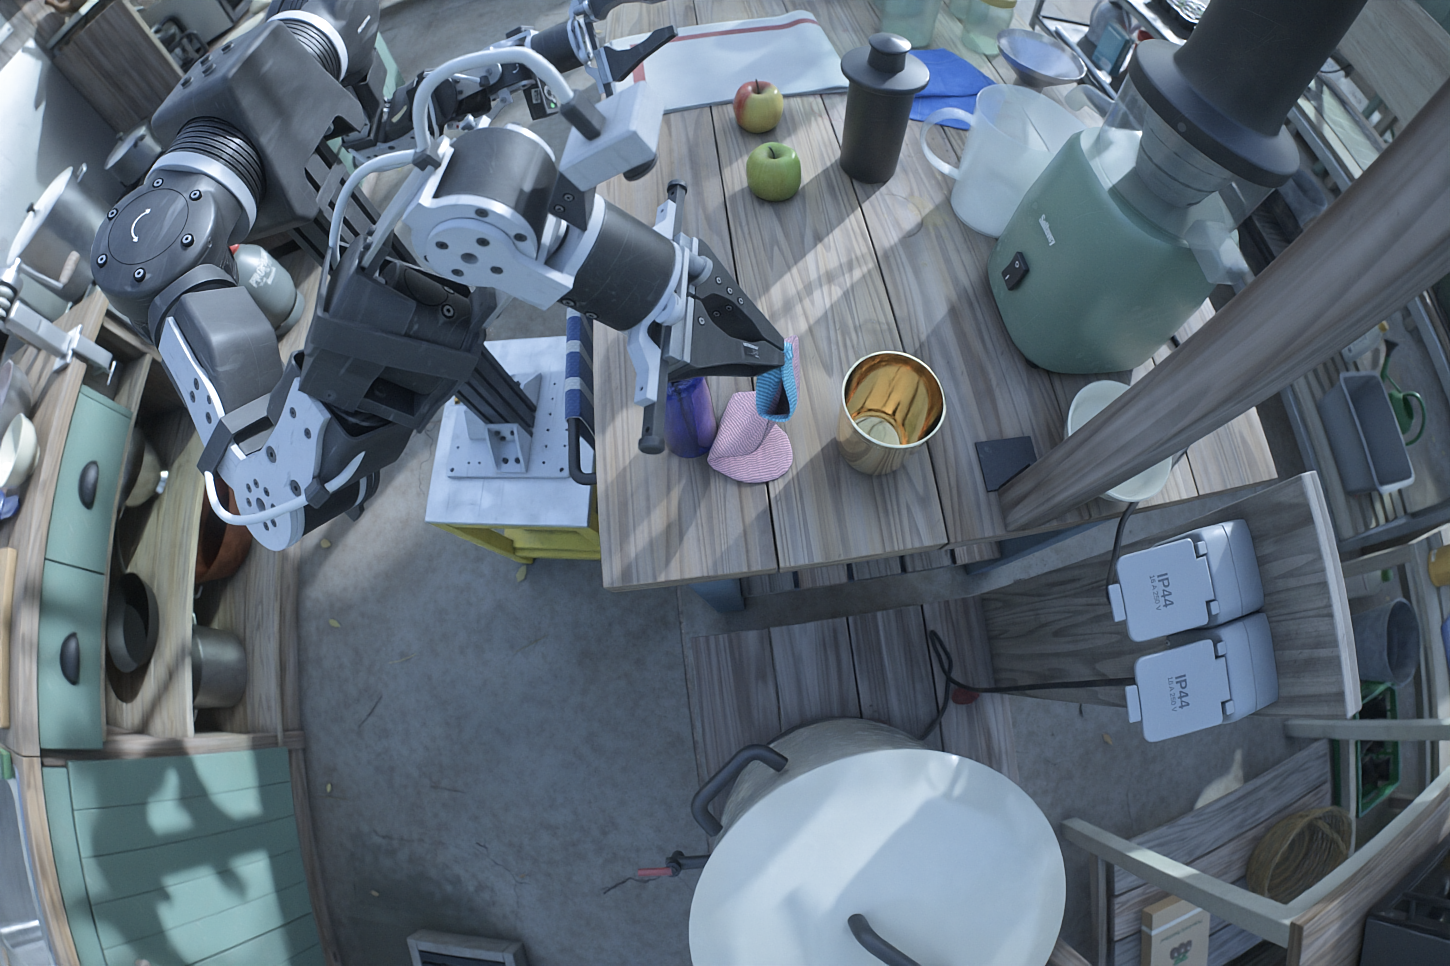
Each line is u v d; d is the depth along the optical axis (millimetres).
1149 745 1169
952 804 421
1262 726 1146
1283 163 236
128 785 590
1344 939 342
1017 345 515
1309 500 256
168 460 1040
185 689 860
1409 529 797
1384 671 943
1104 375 523
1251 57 196
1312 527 253
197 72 235
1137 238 339
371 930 1048
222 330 247
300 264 1691
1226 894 550
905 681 842
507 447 936
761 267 568
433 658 1296
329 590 1352
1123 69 1796
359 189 437
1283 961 788
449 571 1366
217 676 1040
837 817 422
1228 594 301
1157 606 317
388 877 1106
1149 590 322
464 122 209
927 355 532
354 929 1045
